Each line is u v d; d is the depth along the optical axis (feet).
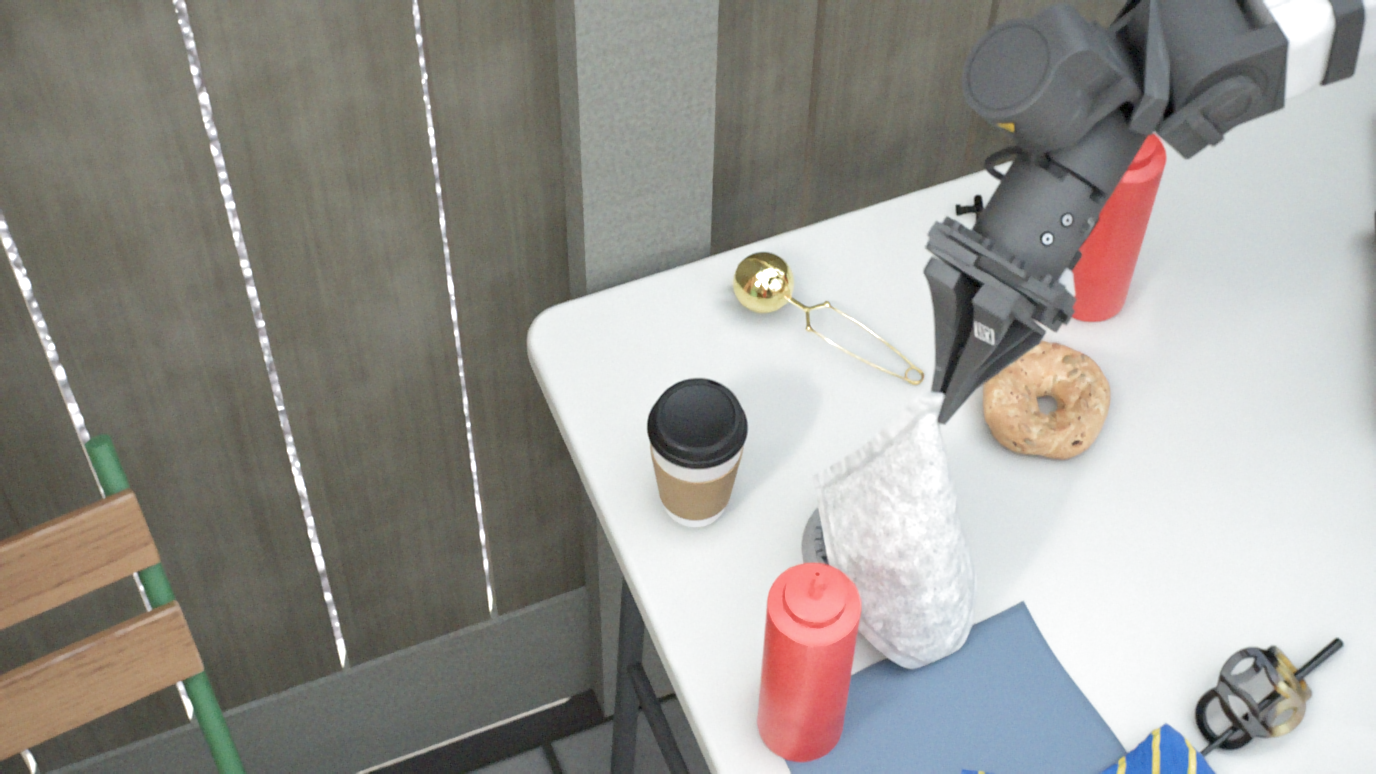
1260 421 4.998
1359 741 4.533
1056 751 4.515
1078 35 3.673
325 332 5.217
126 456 5.297
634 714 6.413
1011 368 4.966
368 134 4.733
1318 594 4.736
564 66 4.736
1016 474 4.912
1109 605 4.718
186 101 4.447
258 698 6.461
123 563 4.626
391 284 5.171
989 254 3.819
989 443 4.961
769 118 5.231
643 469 4.916
